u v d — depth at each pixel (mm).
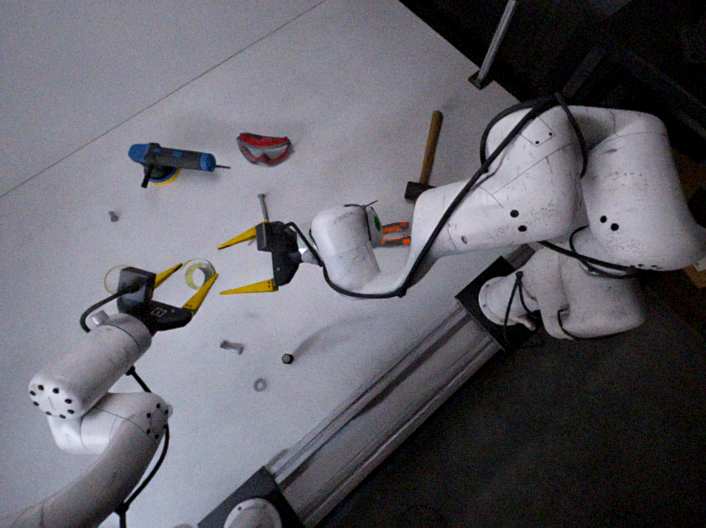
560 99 359
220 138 1126
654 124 370
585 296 518
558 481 1452
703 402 1539
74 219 1044
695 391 1553
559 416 1525
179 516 817
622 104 1623
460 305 920
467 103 1161
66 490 374
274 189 1070
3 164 1006
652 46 958
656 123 371
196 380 906
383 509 1426
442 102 1163
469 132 1127
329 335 938
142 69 1061
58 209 1054
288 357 856
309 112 1154
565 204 334
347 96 1172
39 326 950
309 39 1248
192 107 1163
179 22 1030
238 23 1151
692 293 1421
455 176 1080
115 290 979
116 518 816
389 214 1043
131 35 974
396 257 1003
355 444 860
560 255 571
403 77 1195
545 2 1677
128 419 436
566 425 1515
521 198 345
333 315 954
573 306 541
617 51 978
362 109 1156
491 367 914
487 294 904
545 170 339
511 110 377
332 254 493
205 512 819
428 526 1407
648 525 1404
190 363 919
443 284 978
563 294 611
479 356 882
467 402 1544
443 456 1482
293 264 624
